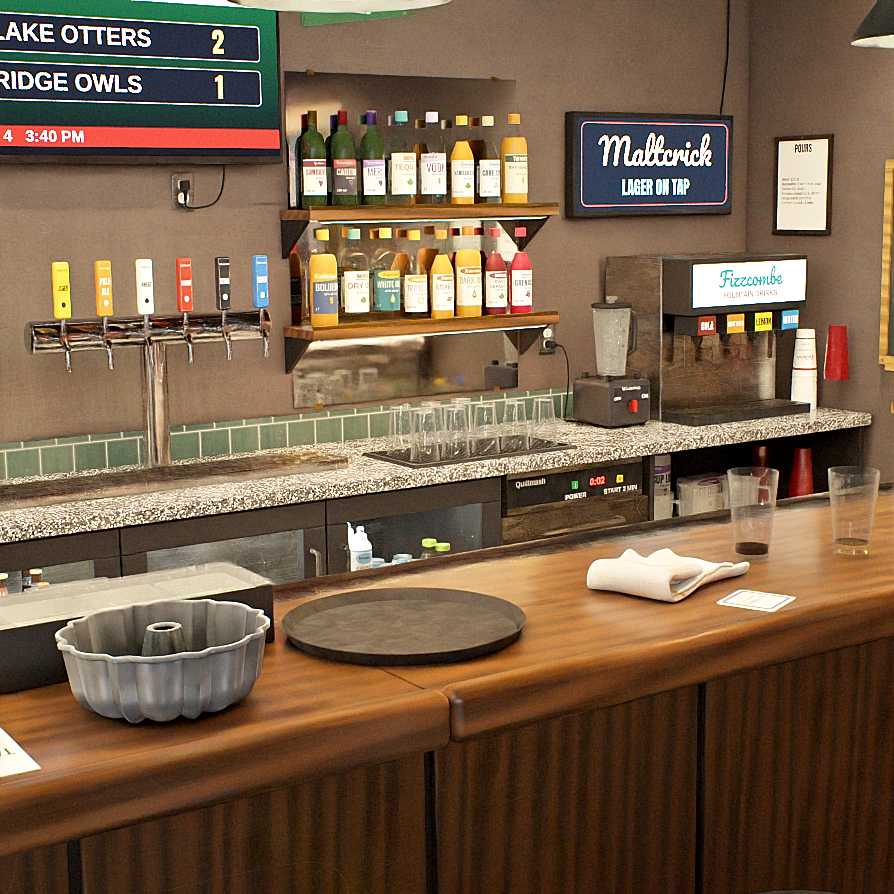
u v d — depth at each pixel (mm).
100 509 3898
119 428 4534
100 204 4415
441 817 2478
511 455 4607
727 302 5198
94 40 4242
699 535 2829
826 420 5278
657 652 2092
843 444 5499
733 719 2829
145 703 1808
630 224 5528
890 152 5247
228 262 4322
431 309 4958
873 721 3053
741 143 5780
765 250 5775
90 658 1802
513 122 5022
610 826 2690
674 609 2327
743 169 5802
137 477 4179
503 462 4524
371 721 1841
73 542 3819
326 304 4687
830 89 5437
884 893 3142
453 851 2501
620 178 5410
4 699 1946
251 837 2284
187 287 4262
